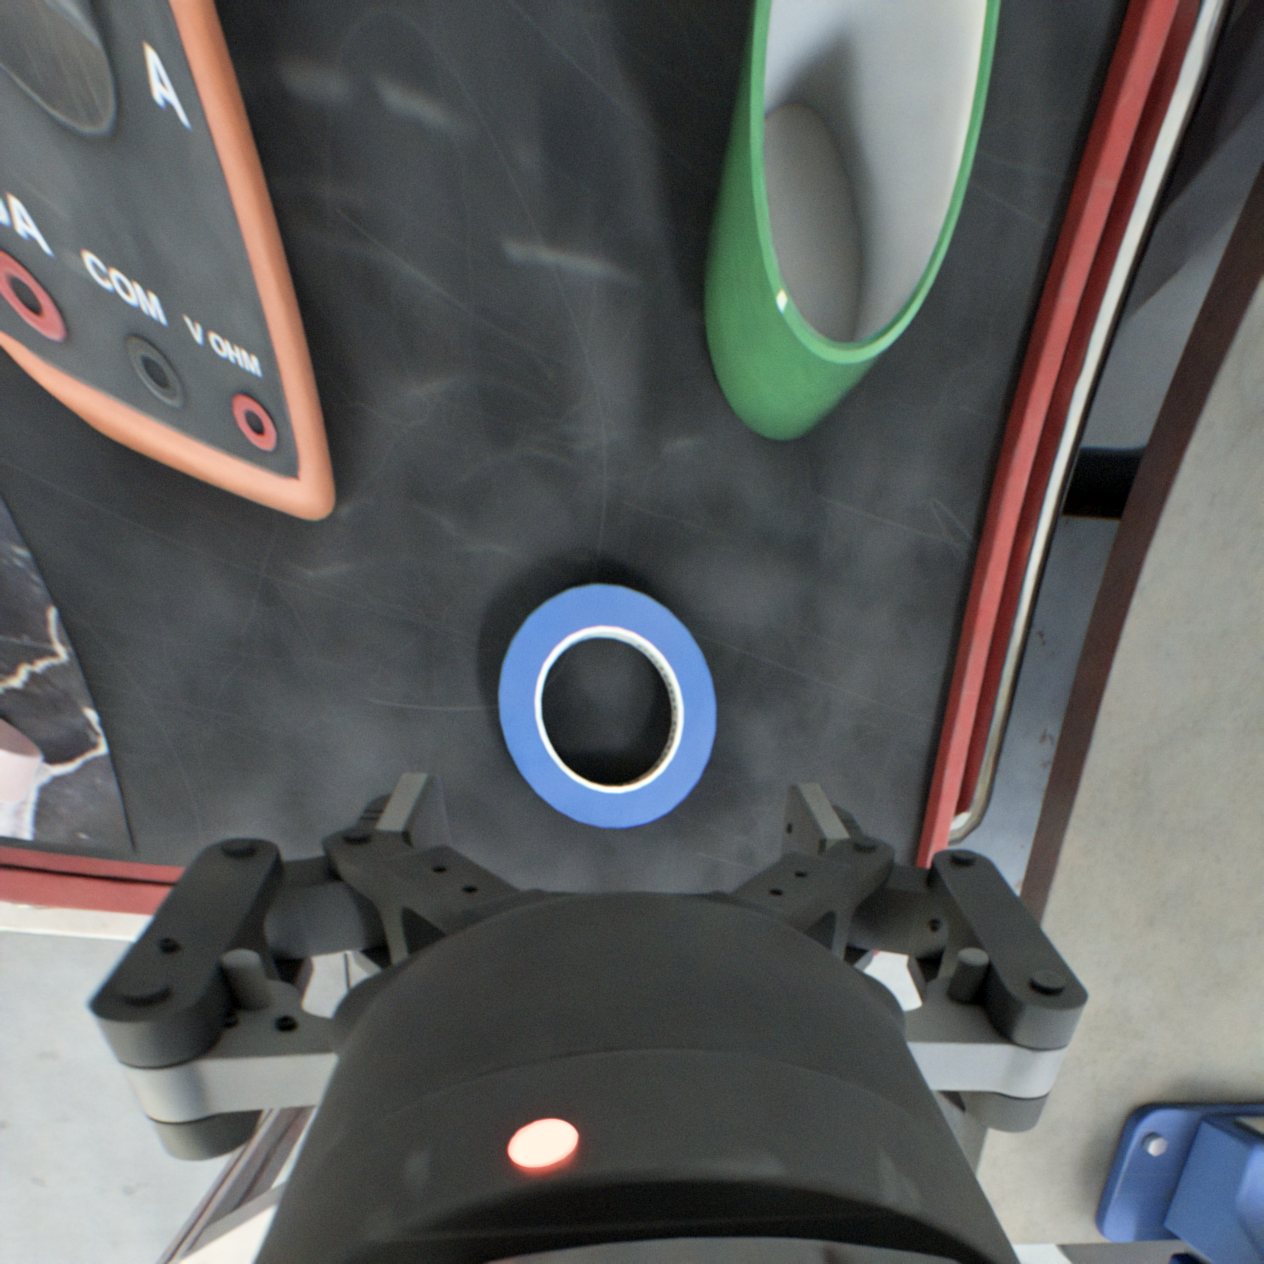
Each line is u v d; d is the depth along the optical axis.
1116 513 1.346
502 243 0.400
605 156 0.401
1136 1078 0.675
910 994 1.610
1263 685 0.563
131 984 0.108
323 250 0.393
